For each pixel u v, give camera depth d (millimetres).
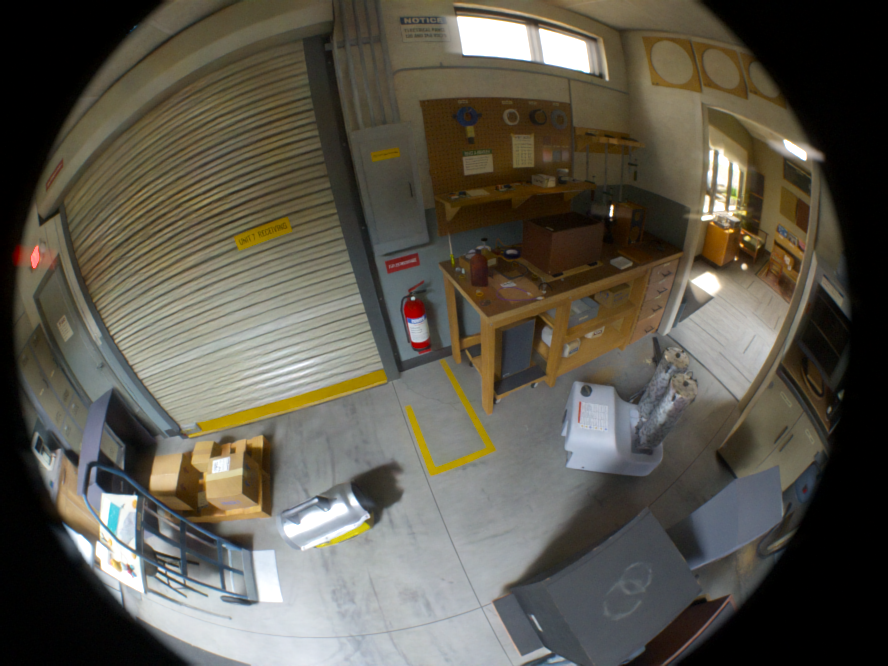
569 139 1670
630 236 1925
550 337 2070
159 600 528
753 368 1572
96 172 648
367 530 1317
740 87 470
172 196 1069
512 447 1693
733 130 2066
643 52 1109
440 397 2098
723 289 2590
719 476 1064
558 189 1587
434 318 2183
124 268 1093
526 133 1574
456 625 875
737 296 2425
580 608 376
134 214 981
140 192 943
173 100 752
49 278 643
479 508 1411
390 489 1567
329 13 701
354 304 1855
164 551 970
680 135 1315
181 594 686
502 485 1502
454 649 751
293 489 1581
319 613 920
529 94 1443
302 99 1097
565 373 2097
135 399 1578
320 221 1499
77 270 827
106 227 889
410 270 1904
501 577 1069
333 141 1257
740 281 2667
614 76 1439
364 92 1210
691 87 932
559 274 1551
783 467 497
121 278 1105
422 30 1056
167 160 943
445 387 2168
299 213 1432
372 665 659
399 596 1035
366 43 1027
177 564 927
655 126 1497
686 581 293
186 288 1372
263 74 927
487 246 1897
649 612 277
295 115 1130
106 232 907
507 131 1538
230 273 1443
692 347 2009
